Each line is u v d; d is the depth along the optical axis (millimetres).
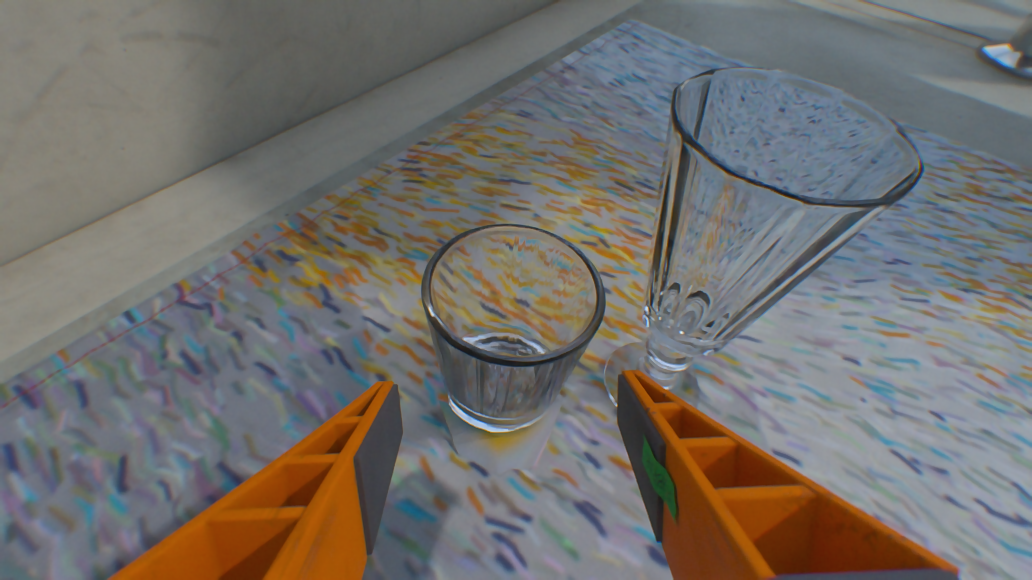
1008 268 261
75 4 193
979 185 307
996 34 464
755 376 208
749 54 398
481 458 173
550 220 258
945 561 59
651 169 291
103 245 227
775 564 76
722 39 411
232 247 231
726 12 447
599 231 255
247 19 245
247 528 74
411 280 226
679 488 84
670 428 94
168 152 248
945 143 335
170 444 172
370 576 152
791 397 203
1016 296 249
